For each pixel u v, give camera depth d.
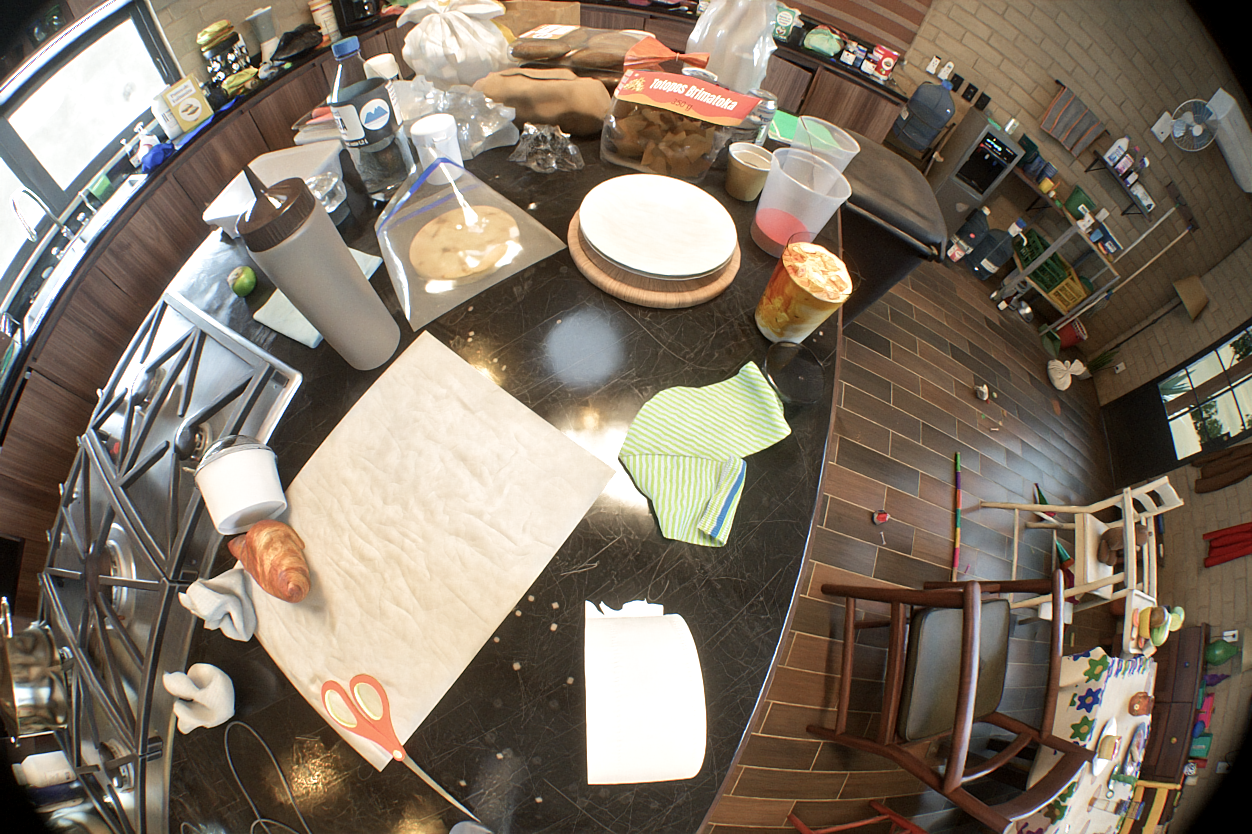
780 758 0.906
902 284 1.867
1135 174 0.705
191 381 0.300
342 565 0.292
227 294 0.402
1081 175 1.088
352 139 0.365
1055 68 0.718
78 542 0.173
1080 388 1.849
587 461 0.359
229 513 0.222
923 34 1.105
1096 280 1.516
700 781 0.241
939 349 1.697
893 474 1.371
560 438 0.365
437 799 0.209
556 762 0.243
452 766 0.228
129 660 0.164
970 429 1.510
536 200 0.501
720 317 0.441
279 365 0.359
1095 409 1.792
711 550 0.335
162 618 0.186
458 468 0.344
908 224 0.859
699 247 0.441
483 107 0.541
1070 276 1.611
